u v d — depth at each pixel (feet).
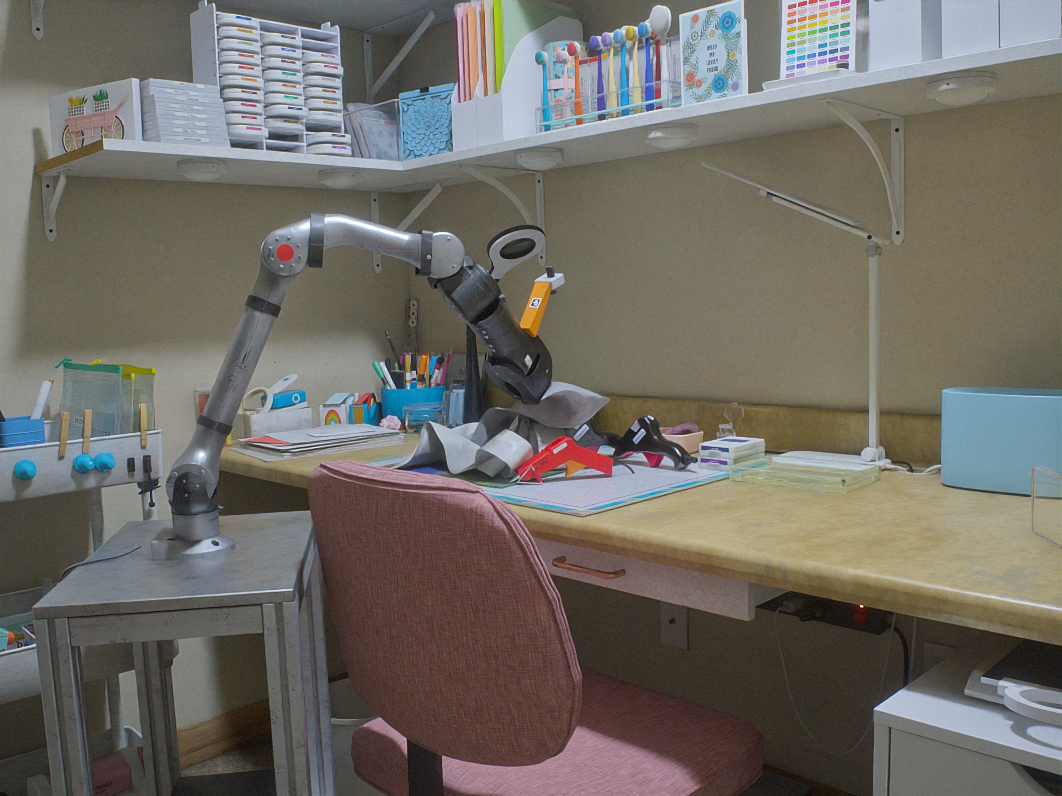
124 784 5.932
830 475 5.148
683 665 6.684
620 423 6.782
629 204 6.623
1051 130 4.710
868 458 5.259
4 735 6.238
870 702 5.710
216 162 5.944
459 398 7.540
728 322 6.159
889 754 3.187
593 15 6.676
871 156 5.383
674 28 6.219
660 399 6.538
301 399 7.357
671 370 6.512
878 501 4.487
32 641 5.740
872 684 5.691
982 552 3.571
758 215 5.929
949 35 4.163
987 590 3.128
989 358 5.039
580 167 6.899
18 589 6.271
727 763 4.220
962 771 3.002
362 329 8.081
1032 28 3.922
